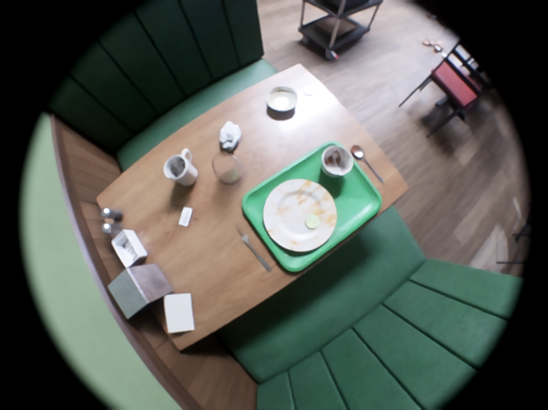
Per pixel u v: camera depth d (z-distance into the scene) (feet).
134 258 1.962
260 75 3.323
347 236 2.025
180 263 1.984
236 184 2.093
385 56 5.213
